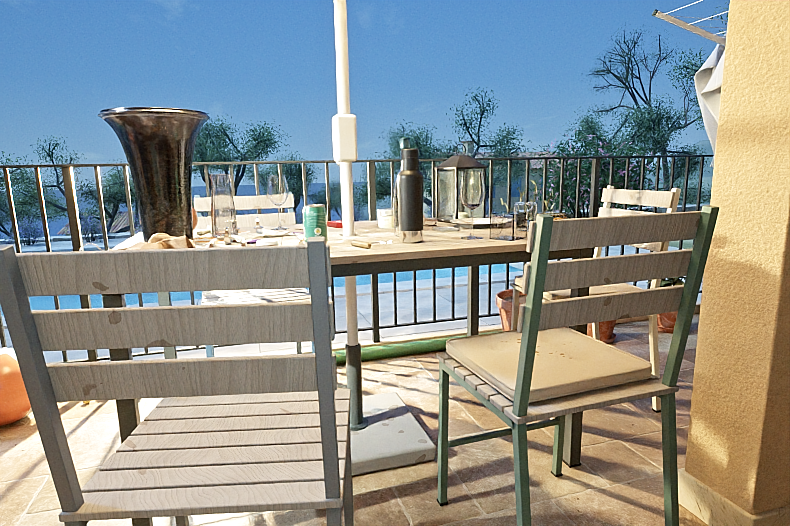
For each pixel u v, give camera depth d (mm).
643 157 2934
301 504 763
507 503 1448
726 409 1276
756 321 1183
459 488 1521
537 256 900
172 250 651
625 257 995
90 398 715
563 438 1545
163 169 1421
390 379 2329
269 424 1000
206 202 2150
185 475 836
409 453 1624
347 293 1688
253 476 829
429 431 1857
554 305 975
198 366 707
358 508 1440
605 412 1972
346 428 978
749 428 1220
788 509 1251
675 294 1074
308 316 691
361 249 1340
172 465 867
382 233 1675
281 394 1134
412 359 2569
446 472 1427
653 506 1422
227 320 686
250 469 849
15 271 637
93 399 716
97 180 2158
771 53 1105
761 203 1151
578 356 1240
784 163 1096
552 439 1785
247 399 1113
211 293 2117
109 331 682
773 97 1108
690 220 1020
